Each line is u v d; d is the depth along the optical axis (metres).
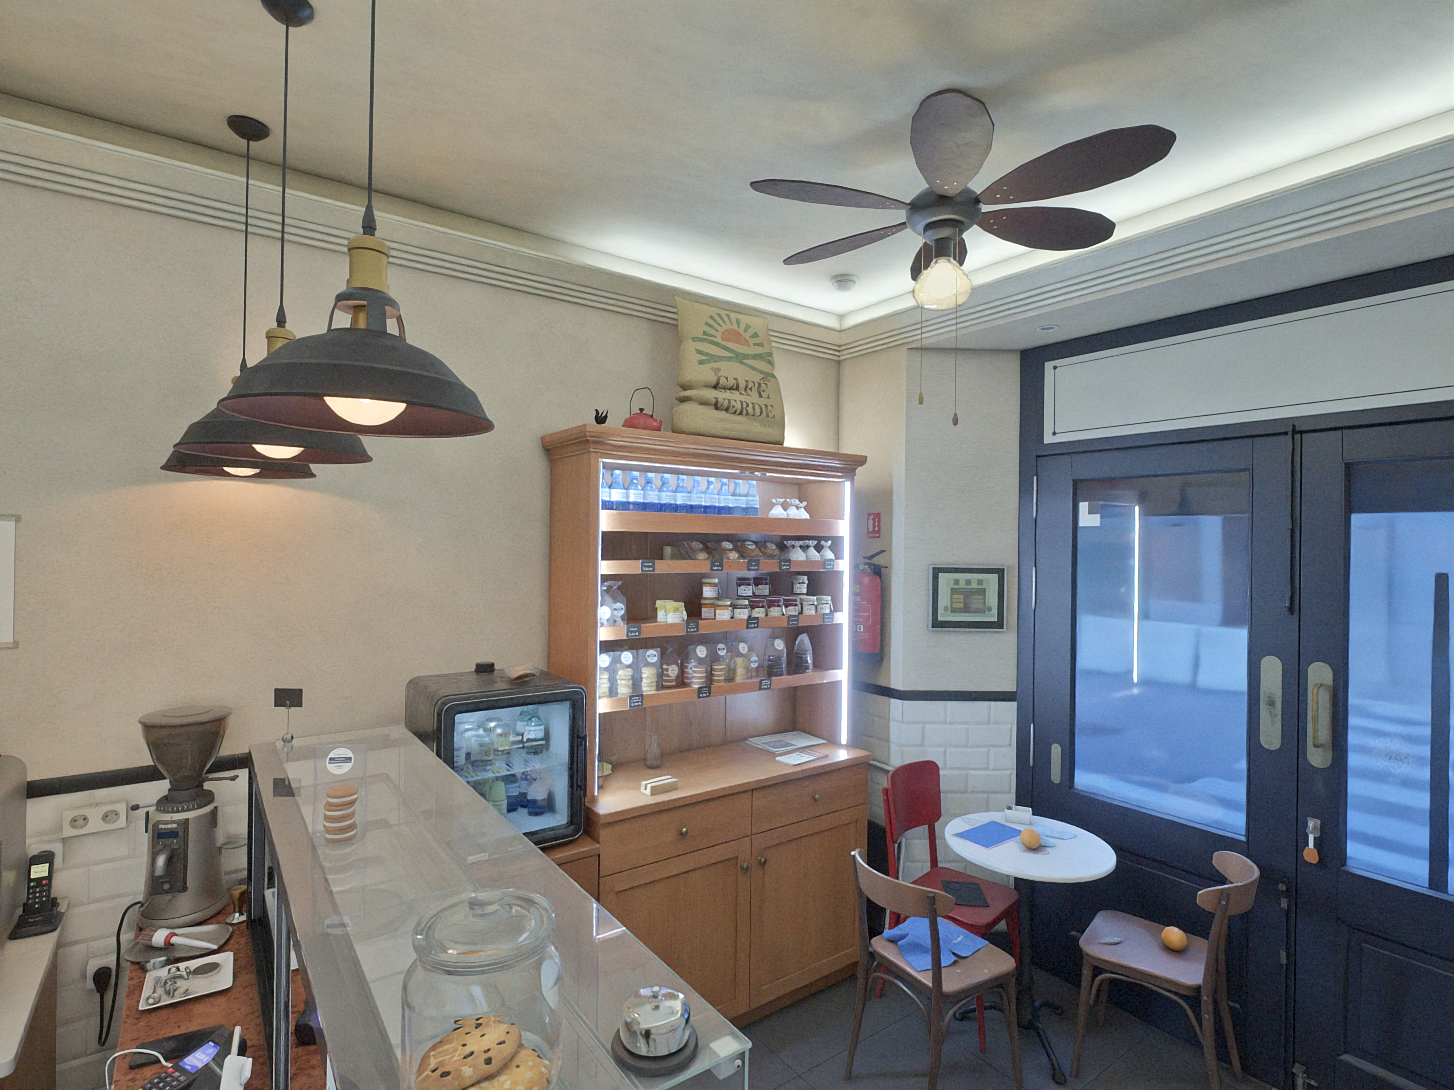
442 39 1.669
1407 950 2.245
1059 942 3.132
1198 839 2.706
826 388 3.604
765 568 2.951
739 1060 0.793
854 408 3.571
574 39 1.664
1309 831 2.435
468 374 2.590
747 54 1.707
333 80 1.824
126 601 2.042
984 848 2.702
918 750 3.307
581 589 2.530
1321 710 2.414
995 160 2.161
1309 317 2.445
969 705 3.312
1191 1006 2.715
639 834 2.478
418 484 2.494
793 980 2.887
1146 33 1.615
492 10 1.575
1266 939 2.529
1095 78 1.774
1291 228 2.117
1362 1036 2.322
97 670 2.006
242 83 1.840
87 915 1.994
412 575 2.484
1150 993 2.832
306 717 2.301
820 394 3.581
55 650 1.955
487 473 2.631
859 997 2.547
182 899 1.922
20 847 1.814
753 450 2.847
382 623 2.429
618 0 1.541
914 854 3.304
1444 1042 2.168
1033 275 2.662
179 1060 1.391
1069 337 3.106
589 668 2.484
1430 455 2.207
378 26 1.628
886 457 3.401
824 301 3.446
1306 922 2.438
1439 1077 2.176
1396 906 2.256
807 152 2.133
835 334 3.448
